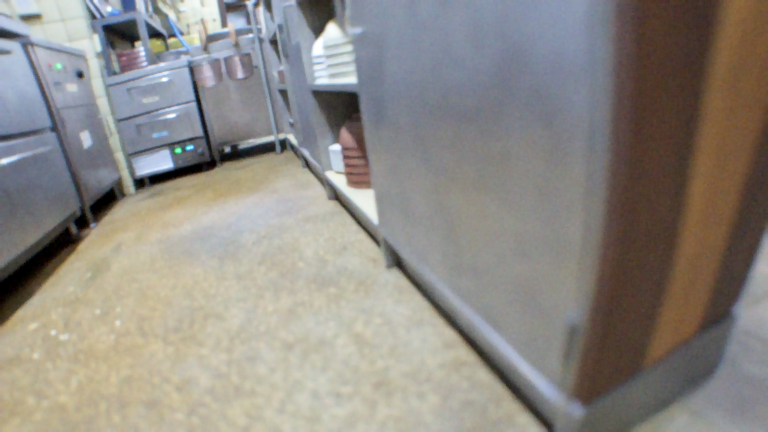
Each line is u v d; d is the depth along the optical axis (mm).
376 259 845
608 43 193
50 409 503
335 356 573
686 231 258
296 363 568
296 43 1101
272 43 1937
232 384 536
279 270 860
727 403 366
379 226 761
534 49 252
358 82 656
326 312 685
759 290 519
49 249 1239
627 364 294
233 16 5583
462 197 416
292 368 558
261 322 680
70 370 587
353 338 608
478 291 432
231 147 2109
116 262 1031
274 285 800
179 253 1030
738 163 256
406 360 543
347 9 607
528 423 403
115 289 869
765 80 232
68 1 1475
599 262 246
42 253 1208
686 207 250
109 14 1658
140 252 1078
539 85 259
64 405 508
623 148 205
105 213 1588
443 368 516
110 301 814
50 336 695
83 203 1351
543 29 237
